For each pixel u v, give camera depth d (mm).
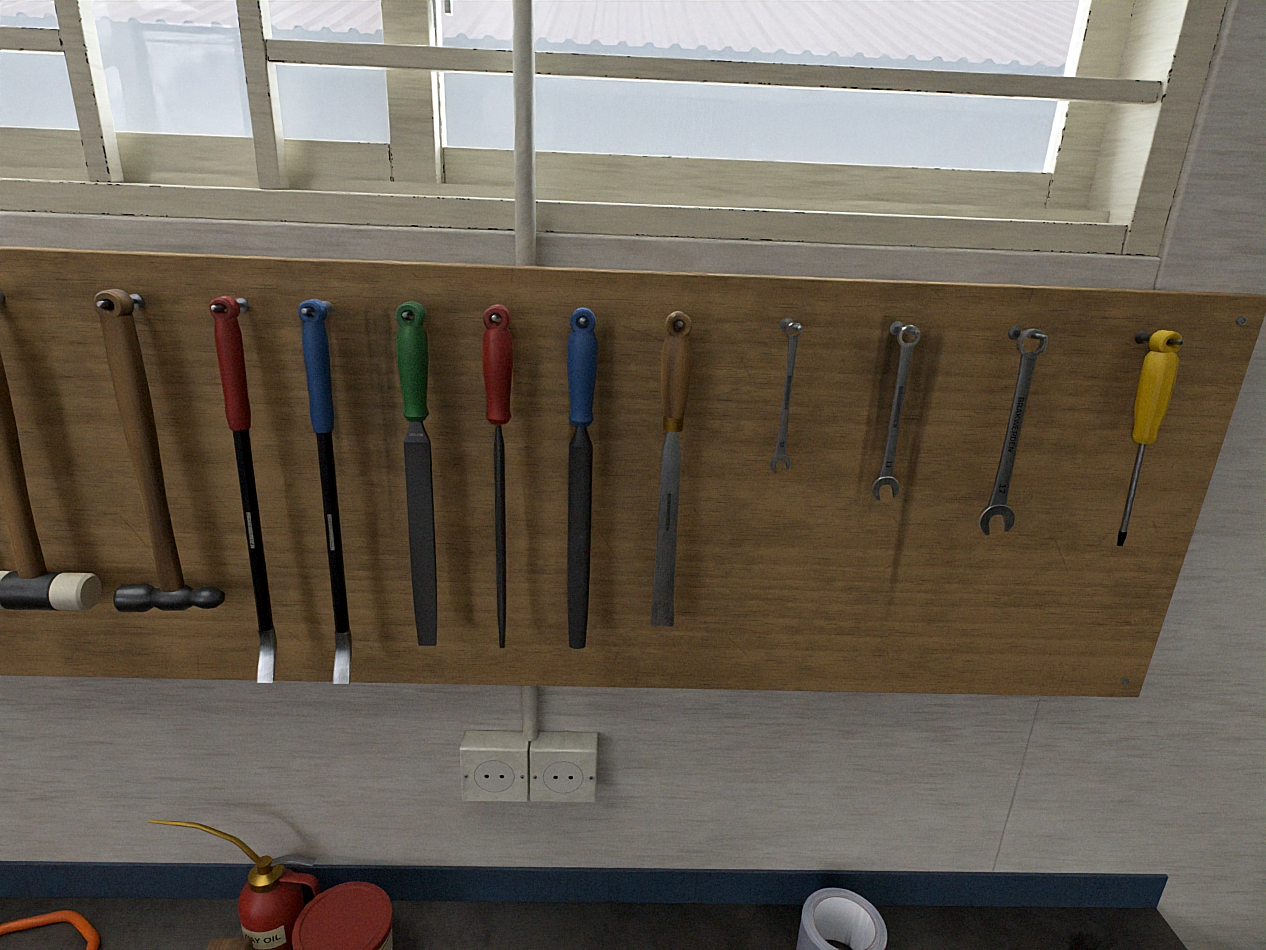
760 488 804
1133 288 779
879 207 790
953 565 841
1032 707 964
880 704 957
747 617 859
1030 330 713
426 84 746
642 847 1033
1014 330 748
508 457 785
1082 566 845
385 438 775
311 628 852
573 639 805
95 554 814
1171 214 760
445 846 1024
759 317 740
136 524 803
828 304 737
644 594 846
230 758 965
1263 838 1051
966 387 769
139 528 805
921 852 1047
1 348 735
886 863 1052
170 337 734
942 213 793
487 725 956
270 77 711
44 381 747
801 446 788
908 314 742
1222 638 933
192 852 1019
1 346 734
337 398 759
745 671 885
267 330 734
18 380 746
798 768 990
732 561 834
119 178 747
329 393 717
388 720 950
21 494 741
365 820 1006
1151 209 760
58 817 993
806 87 724
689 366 710
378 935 904
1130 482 761
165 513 752
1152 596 861
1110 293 739
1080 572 848
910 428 784
